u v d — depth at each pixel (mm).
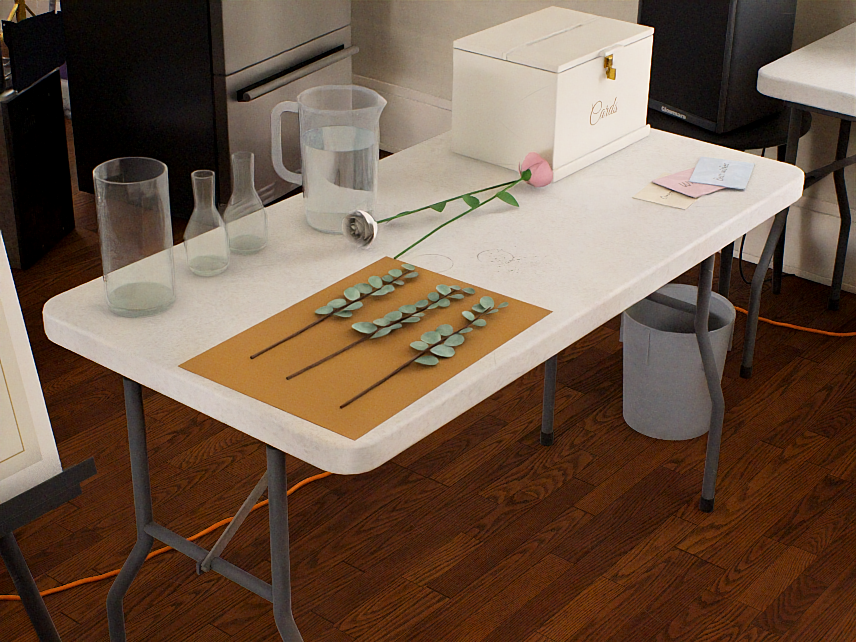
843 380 3473
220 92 3955
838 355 3582
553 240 2340
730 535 2919
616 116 2661
